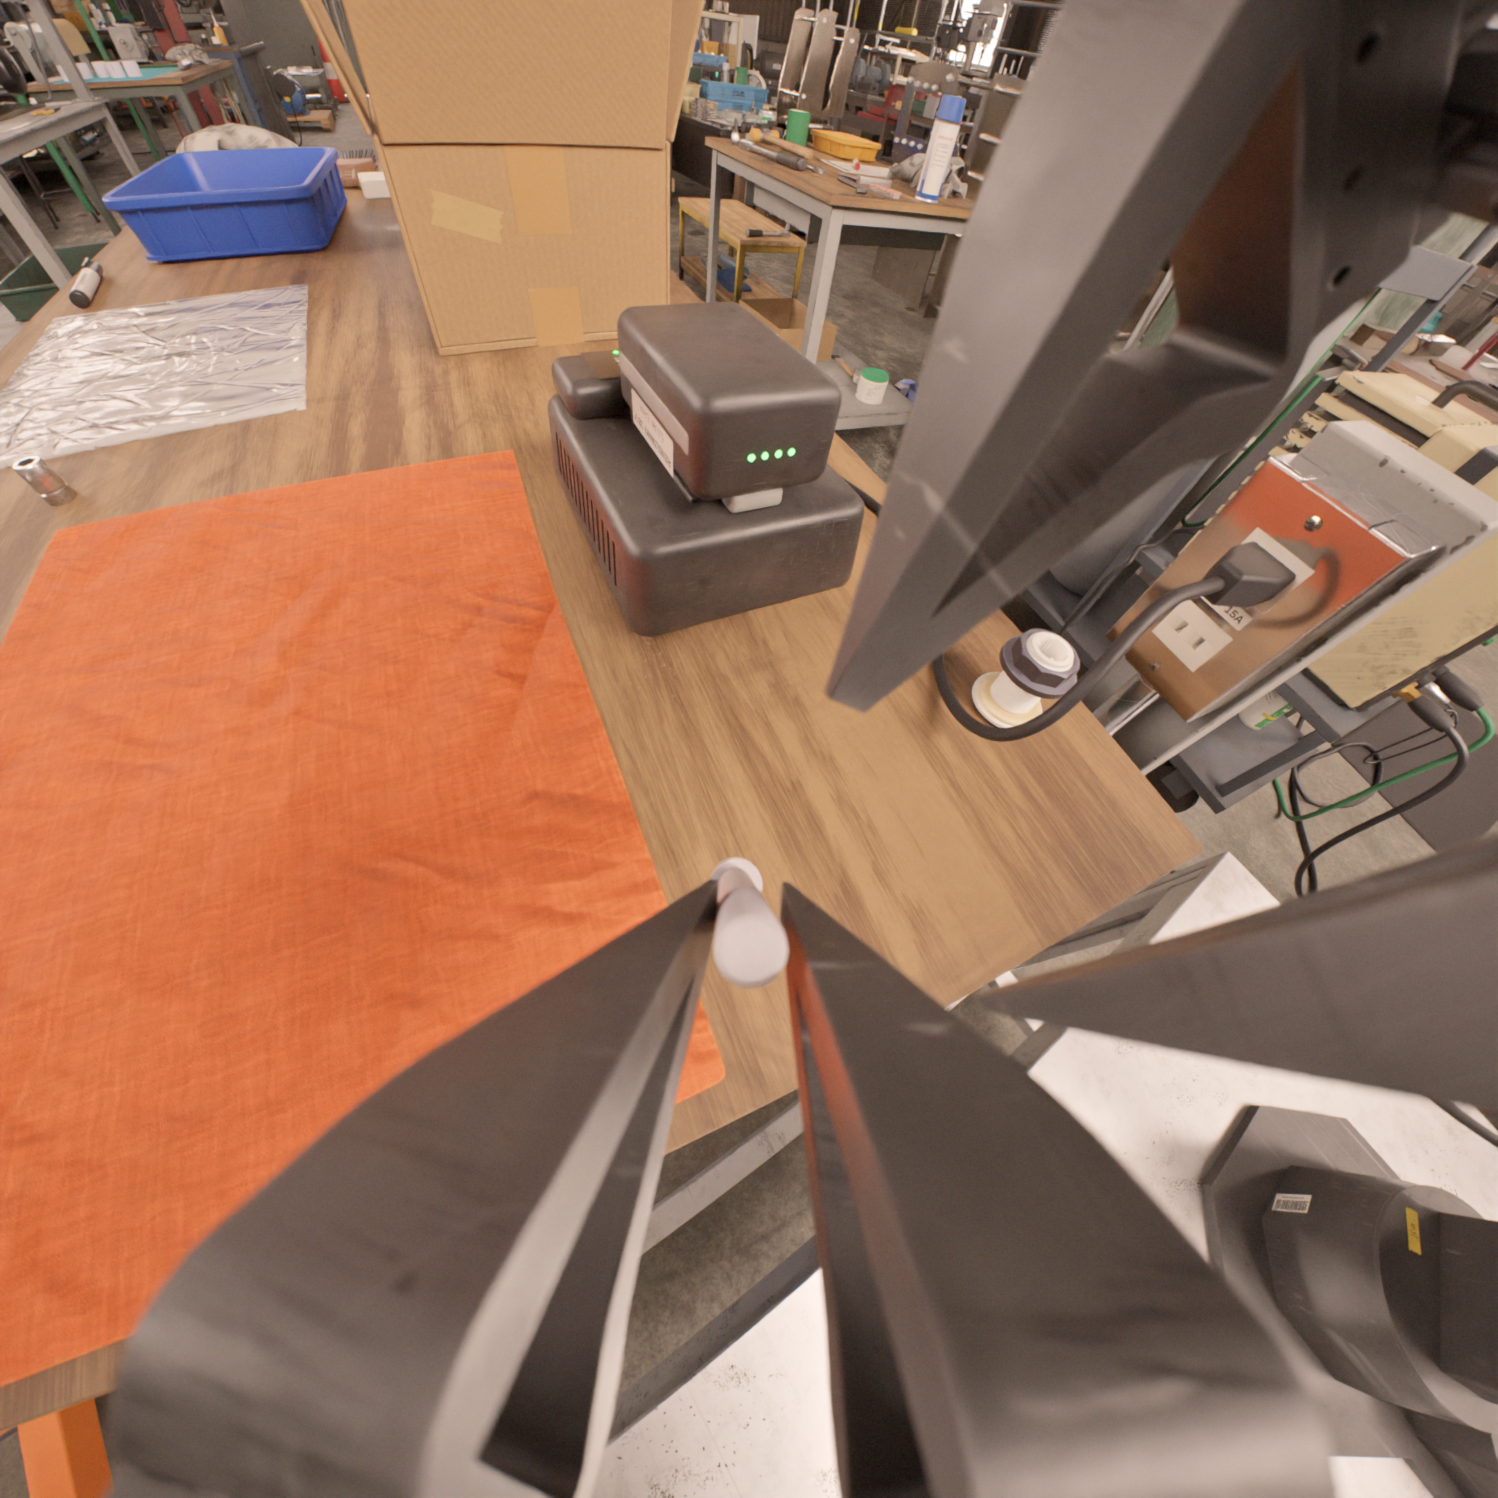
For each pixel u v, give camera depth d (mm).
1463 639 742
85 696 237
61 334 452
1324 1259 273
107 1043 164
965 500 57
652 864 228
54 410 376
